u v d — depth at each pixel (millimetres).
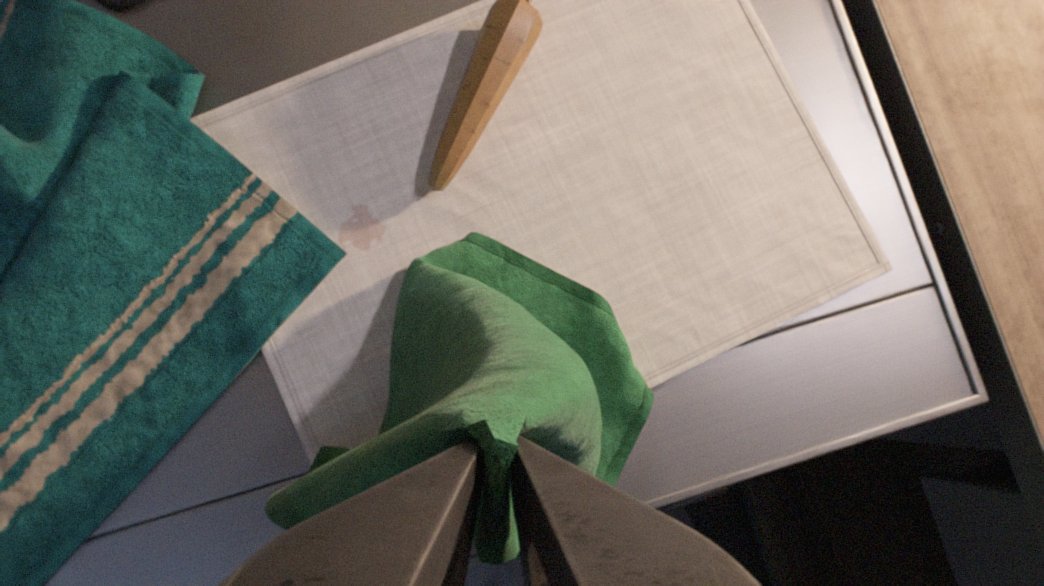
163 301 399
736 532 1189
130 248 391
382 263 409
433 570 89
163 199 395
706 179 428
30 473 382
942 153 444
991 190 442
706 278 419
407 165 418
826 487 974
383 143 419
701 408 412
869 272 425
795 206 429
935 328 427
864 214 435
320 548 83
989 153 445
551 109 428
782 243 425
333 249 405
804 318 423
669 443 408
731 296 418
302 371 398
